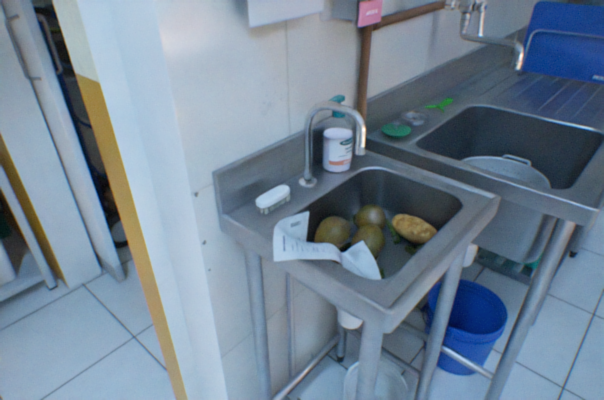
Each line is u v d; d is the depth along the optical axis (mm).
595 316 1758
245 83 819
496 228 1093
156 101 753
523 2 1840
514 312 1781
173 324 1139
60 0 726
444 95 1487
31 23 1331
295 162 1001
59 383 1538
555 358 1592
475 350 1437
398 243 1002
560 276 1957
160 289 1056
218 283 982
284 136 965
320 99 1016
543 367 1561
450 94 1494
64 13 737
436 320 1139
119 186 923
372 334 734
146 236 962
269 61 845
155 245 992
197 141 783
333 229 926
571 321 1738
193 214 848
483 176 1004
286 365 1409
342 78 1052
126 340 1690
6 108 1491
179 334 1173
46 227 1749
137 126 846
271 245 794
